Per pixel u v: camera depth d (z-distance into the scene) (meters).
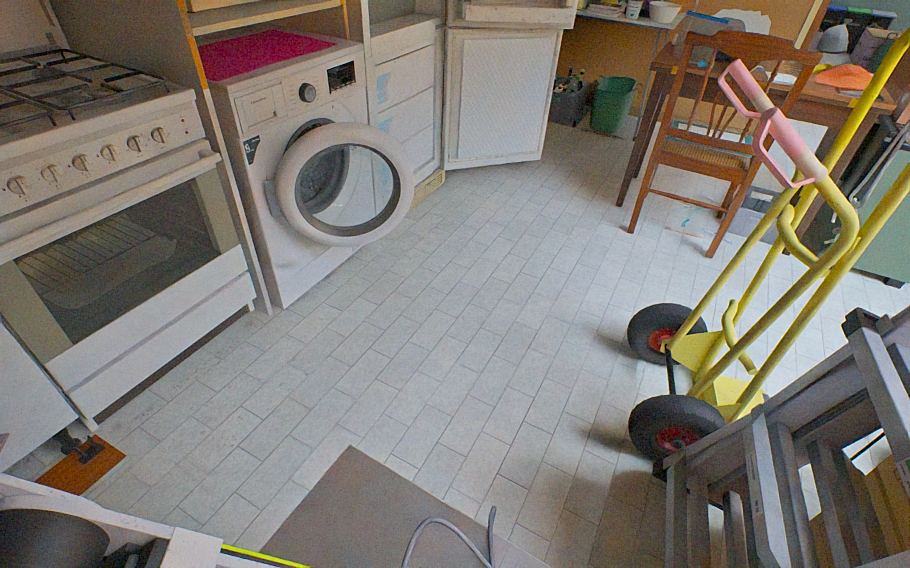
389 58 1.876
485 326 1.792
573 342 1.754
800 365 1.728
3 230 0.961
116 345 1.267
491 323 1.807
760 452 0.911
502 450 1.397
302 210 1.551
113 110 1.075
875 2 5.804
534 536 1.214
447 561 0.521
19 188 0.960
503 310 1.867
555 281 2.027
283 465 1.323
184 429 1.391
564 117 3.388
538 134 2.589
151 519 1.194
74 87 1.105
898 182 0.849
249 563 0.285
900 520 0.903
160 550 0.240
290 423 1.427
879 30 5.311
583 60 3.612
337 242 1.656
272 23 1.797
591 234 2.328
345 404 1.489
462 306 1.872
